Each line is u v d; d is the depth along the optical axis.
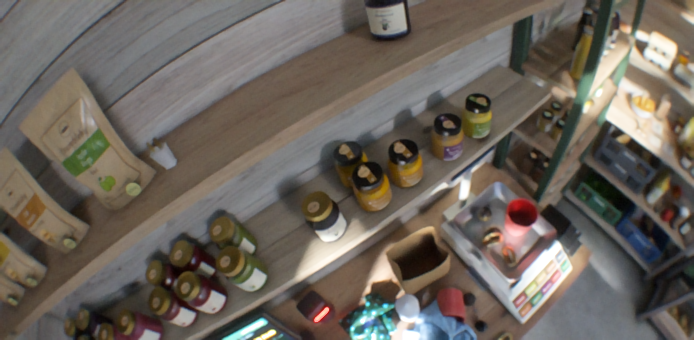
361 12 0.465
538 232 0.794
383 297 0.894
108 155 0.262
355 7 0.453
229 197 0.553
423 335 0.750
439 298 0.784
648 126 1.004
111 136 0.265
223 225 0.495
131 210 0.299
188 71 0.369
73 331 0.377
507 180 1.070
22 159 0.243
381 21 0.385
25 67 0.194
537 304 0.707
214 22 0.349
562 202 1.782
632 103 1.085
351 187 0.598
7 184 0.178
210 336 0.577
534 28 0.784
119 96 0.321
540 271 0.738
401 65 0.358
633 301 1.130
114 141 0.270
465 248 0.856
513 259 0.766
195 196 0.304
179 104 0.389
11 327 0.183
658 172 1.161
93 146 0.244
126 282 0.509
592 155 1.413
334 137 0.614
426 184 0.571
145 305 0.504
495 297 0.795
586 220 1.627
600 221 1.484
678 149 0.852
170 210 0.293
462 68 0.706
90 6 0.225
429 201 1.074
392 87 0.616
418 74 0.634
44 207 0.226
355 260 1.010
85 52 0.254
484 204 0.915
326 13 0.434
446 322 0.744
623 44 0.743
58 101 0.202
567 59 0.741
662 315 0.850
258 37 0.400
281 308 0.937
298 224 0.577
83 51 0.251
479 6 0.450
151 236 0.490
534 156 1.049
